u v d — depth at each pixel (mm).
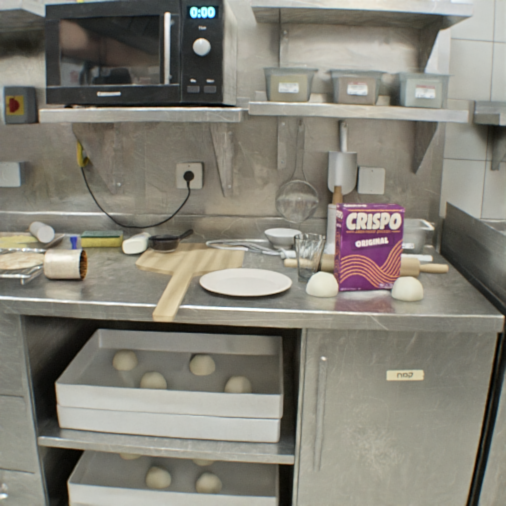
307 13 1607
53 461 1558
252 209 1960
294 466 1426
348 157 1854
